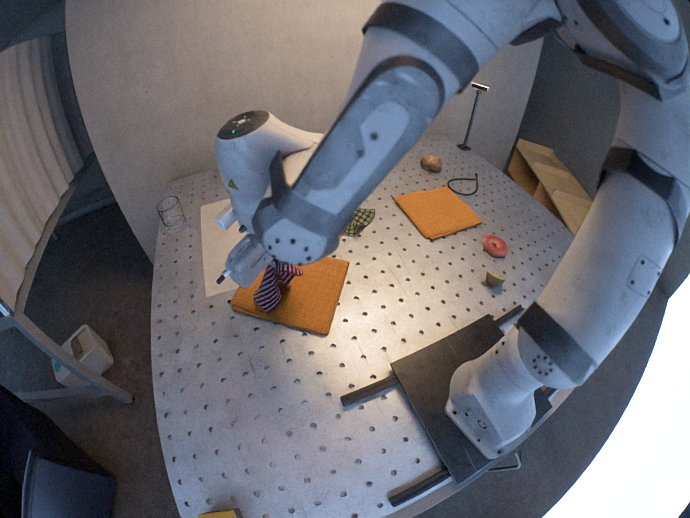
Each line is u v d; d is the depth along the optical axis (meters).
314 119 1.174
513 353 0.329
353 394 0.496
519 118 1.644
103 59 0.577
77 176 0.974
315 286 0.681
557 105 2.478
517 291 0.699
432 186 1.047
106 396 1.015
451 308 0.662
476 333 0.583
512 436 0.360
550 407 0.439
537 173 1.672
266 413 0.476
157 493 0.736
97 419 0.906
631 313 0.153
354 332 0.613
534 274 0.745
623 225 0.151
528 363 0.220
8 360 0.865
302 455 0.423
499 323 0.606
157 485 0.766
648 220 0.126
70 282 1.500
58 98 0.670
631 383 1.035
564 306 0.195
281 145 0.307
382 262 0.762
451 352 0.552
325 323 0.610
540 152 1.963
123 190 0.988
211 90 0.895
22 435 0.370
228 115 1.001
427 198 0.962
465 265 0.764
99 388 0.829
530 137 3.082
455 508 0.789
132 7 0.495
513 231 0.884
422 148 1.293
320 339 0.598
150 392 1.096
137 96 0.762
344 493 0.381
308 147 0.311
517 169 2.150
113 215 2.068
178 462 0.376
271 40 0.845
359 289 0.697
